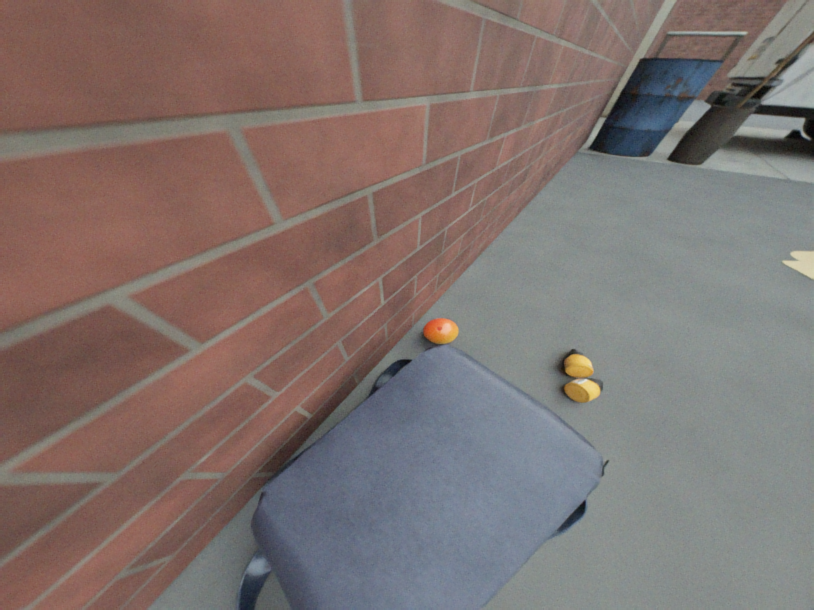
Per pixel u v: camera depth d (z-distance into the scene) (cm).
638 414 51.7
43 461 14.5
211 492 29.7
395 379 37.8
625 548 37.0
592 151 221.2
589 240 104.5
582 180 162.1
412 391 36.1
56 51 8.8
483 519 26.9
